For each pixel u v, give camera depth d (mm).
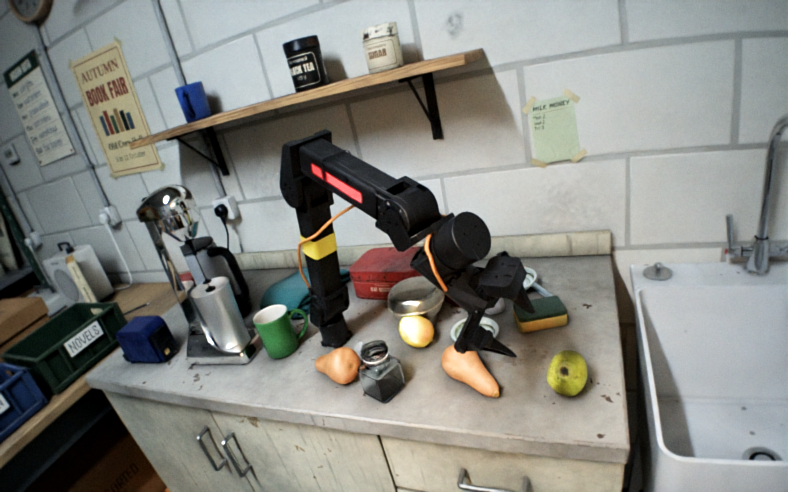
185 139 1377
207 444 1072
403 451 800
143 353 1072
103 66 1341
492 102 1006
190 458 1154
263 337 954
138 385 1013
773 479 545
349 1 1000
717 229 957
